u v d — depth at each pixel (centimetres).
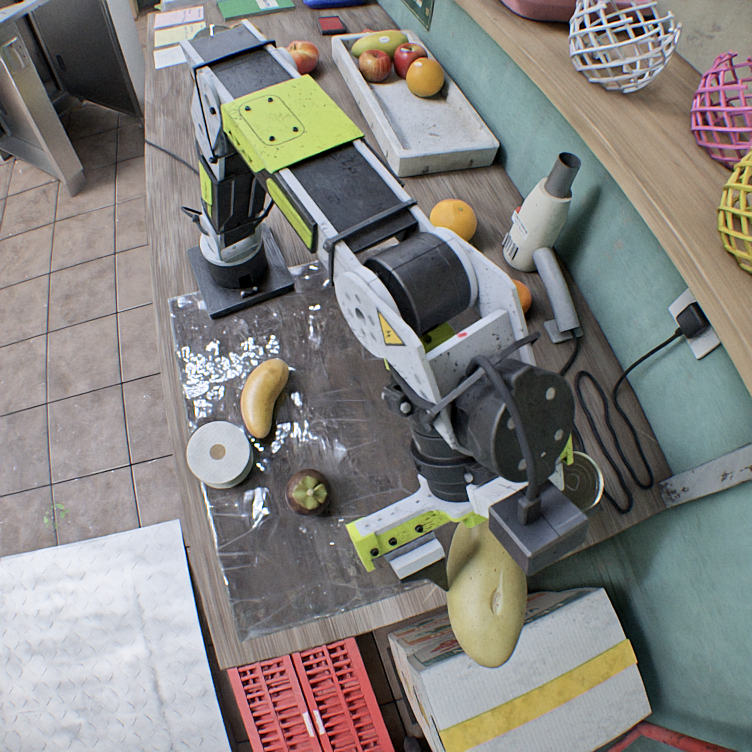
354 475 63.2
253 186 49.9
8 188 194.6
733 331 26.9
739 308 27.2
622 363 73.0
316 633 54.1
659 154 33.6
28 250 178.2
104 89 195.5
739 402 51.0
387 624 55.2
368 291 25.3
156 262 76.4
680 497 59.6
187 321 71.8
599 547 90.5
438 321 27.7
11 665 108.5
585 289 78.0
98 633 117.2
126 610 121.5
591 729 63.0
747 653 52.5
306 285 75.8
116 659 113.9
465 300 27.9
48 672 109.2
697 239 29.6
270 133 28.9
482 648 33.8
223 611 54.4
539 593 100.7
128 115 219.2
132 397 153.3
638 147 33.7
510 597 35.4
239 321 72.3
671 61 42.5
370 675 121.5
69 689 107.5
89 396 152.2
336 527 60.1
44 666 109.9
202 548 57.7
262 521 59.8
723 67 28.7
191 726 106.1
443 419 25.3
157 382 156.3
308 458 63.9
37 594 121.0
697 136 34.7
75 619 118.4
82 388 153.3
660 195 31.3
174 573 128.5
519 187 88.7
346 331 72.6
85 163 202.3
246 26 32.9
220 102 30.5
